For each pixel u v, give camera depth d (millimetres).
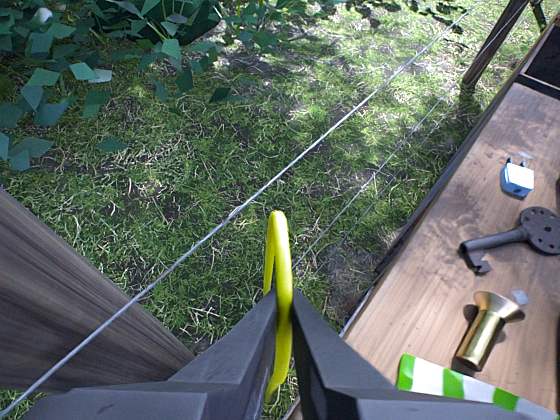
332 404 60
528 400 192
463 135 1662
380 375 70
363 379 68
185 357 408
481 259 240
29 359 149
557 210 282
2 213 121
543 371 202
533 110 370
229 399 59
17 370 153
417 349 204
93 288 185
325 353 78
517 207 281
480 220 269
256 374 83
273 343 109
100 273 216
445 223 265
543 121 359
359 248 1219
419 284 231
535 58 1213
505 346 209
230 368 71
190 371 70
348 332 211
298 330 97
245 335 85
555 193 294
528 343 212
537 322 221
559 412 189
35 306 138
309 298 1087
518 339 213
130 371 254
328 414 63
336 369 71
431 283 232
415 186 1427
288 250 118
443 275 236
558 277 243
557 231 259
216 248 1174
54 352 163
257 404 86
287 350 118
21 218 131
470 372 199
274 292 116
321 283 1124
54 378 183
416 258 243
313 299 1088
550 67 1201
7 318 128
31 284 132
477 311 222
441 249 250
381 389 64
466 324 216
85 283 177
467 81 1941
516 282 238
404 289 228
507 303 196
